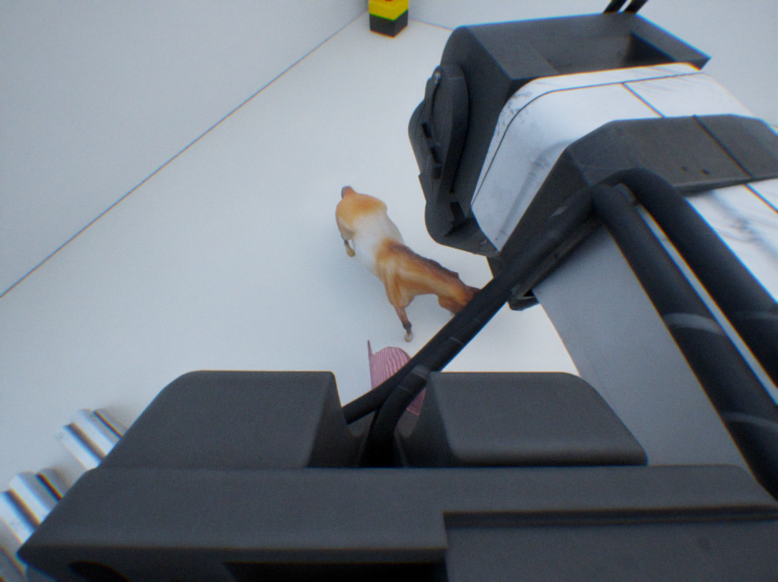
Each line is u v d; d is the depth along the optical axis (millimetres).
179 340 339
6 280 365
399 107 527
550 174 70
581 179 60
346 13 648
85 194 396
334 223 412
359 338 338
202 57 441
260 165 466
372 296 362
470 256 386
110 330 346
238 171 460
